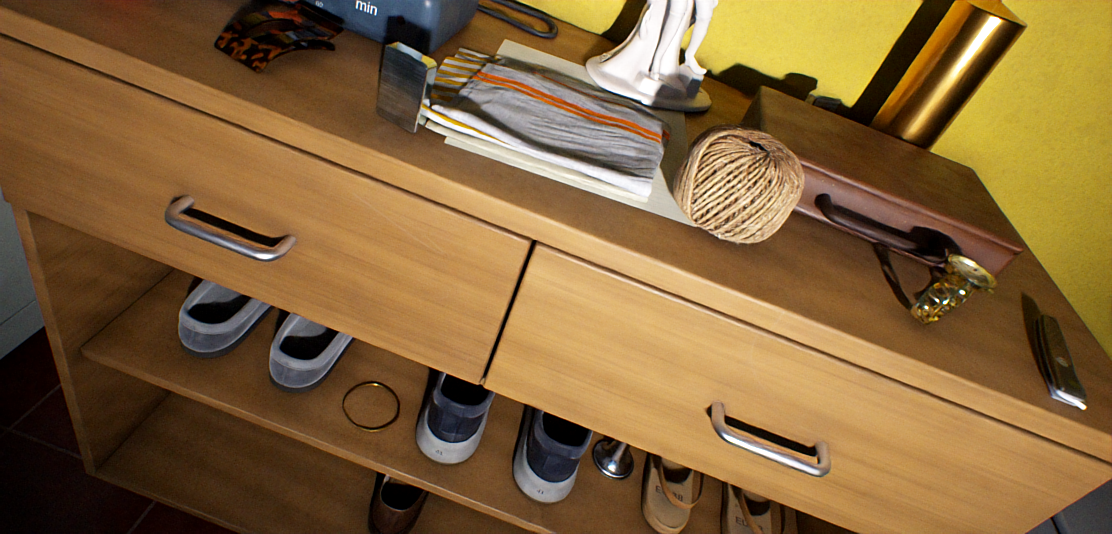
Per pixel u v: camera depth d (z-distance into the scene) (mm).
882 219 535
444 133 474
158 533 905
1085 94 705
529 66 626
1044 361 478
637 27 656
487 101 520
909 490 515
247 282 552
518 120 509
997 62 609
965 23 597
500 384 554
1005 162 766
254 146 466
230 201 502
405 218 472
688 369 494
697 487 847
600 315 483
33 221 608
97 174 519
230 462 936
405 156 445
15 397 993
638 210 482
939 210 526
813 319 438
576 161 467
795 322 439
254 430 985
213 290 822
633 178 467
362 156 442
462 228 466
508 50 651
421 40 554
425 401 825
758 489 556
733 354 476
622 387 522
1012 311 535
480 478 763
